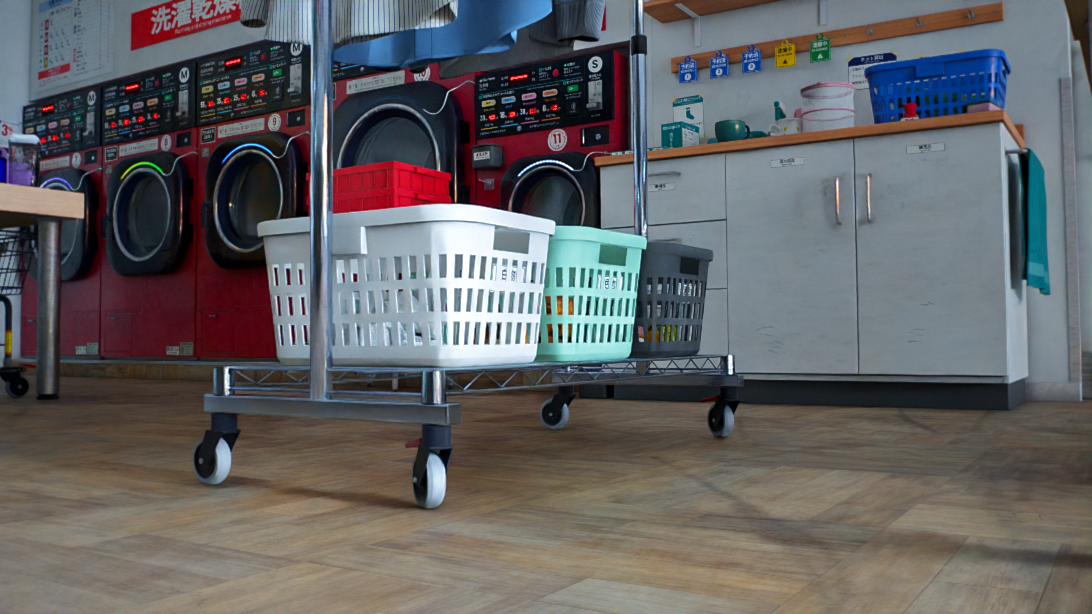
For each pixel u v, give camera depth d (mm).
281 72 4985
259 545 1024
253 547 1014
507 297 1400
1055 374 3070
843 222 2919
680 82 3753
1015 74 3159
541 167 4048
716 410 2080
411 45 1574
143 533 1087
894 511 1190
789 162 3015
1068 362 3051
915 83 3210
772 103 3609
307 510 1234
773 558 948
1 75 6232
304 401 1332
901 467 1584
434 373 1213
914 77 2950
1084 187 3138
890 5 3384
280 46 5002
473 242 1317
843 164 2924
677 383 2117
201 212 5135
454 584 859
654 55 3880
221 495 1354
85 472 1590
